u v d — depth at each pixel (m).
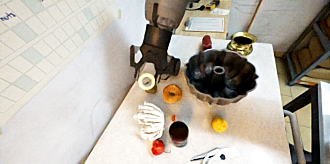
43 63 0.307
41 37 0.293
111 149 0.435
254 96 0.486
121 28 0.533
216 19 1.009
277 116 0.432
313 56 1.258
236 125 0.431
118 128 0.478
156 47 0.347
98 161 0.418
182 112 0.484
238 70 0.527
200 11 1.133
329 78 1.246
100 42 0.450
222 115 0.458
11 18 0.244
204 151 0.397
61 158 0.409
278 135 0.398
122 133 0.464
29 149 0.321
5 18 0.237
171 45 0.742
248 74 0.477
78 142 0.458
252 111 0.453
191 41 0.741
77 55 0.383
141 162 0.400
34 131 0.323
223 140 0.409
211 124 0.443
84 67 0.413
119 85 0.607
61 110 0.375
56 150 0.388
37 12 0.277
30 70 0.288
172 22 0.296
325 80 1.271
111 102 0.579
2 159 0.278
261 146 0.386
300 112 1.232
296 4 1.226
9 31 0.245
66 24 0.335
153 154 0.388
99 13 0.419
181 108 0.494
